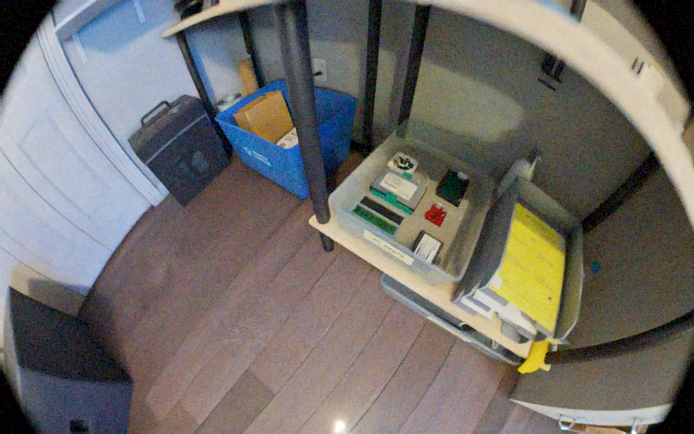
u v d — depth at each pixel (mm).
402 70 630
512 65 386
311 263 755
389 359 598
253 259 761
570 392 263
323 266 749
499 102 506
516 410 455
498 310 402
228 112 778
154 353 561
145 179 767
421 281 517
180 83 674
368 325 652
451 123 685
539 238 418
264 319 659
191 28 521
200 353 587
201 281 715
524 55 337
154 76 541
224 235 810
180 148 713
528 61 342
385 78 696
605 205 361
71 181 411
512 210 389
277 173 814
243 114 756
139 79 488
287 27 178
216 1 384
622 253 293
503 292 361
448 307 482
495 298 359
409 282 517
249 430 470
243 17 623
